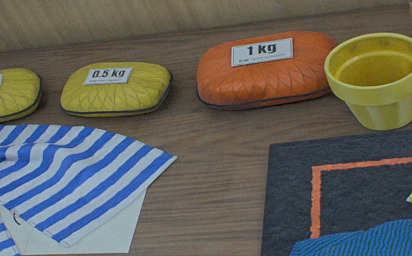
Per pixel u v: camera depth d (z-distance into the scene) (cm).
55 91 128.7
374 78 110.9
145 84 118.7
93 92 119.5
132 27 133.4
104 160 115.5
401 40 106.1
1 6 132.3
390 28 122.1
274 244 99.5
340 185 103.5
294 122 113.2
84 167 114.0
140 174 112.3
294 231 100.2
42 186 114.7
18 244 108.6
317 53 113.7
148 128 118.5
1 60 137.2
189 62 126.6
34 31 135.7
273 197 104.5
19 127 124.3
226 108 115.7
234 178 108.6
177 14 130.7
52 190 113.7
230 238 102.0
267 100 113.5
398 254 94.5
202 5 129.0
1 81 125.5
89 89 120.0
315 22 126.7
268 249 99.2
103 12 131.6
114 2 129.9
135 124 119.7
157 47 130.8
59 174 115.0
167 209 107.4
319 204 102.2
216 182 108.8
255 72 113.2
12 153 116.7
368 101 102.4
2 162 119.7
